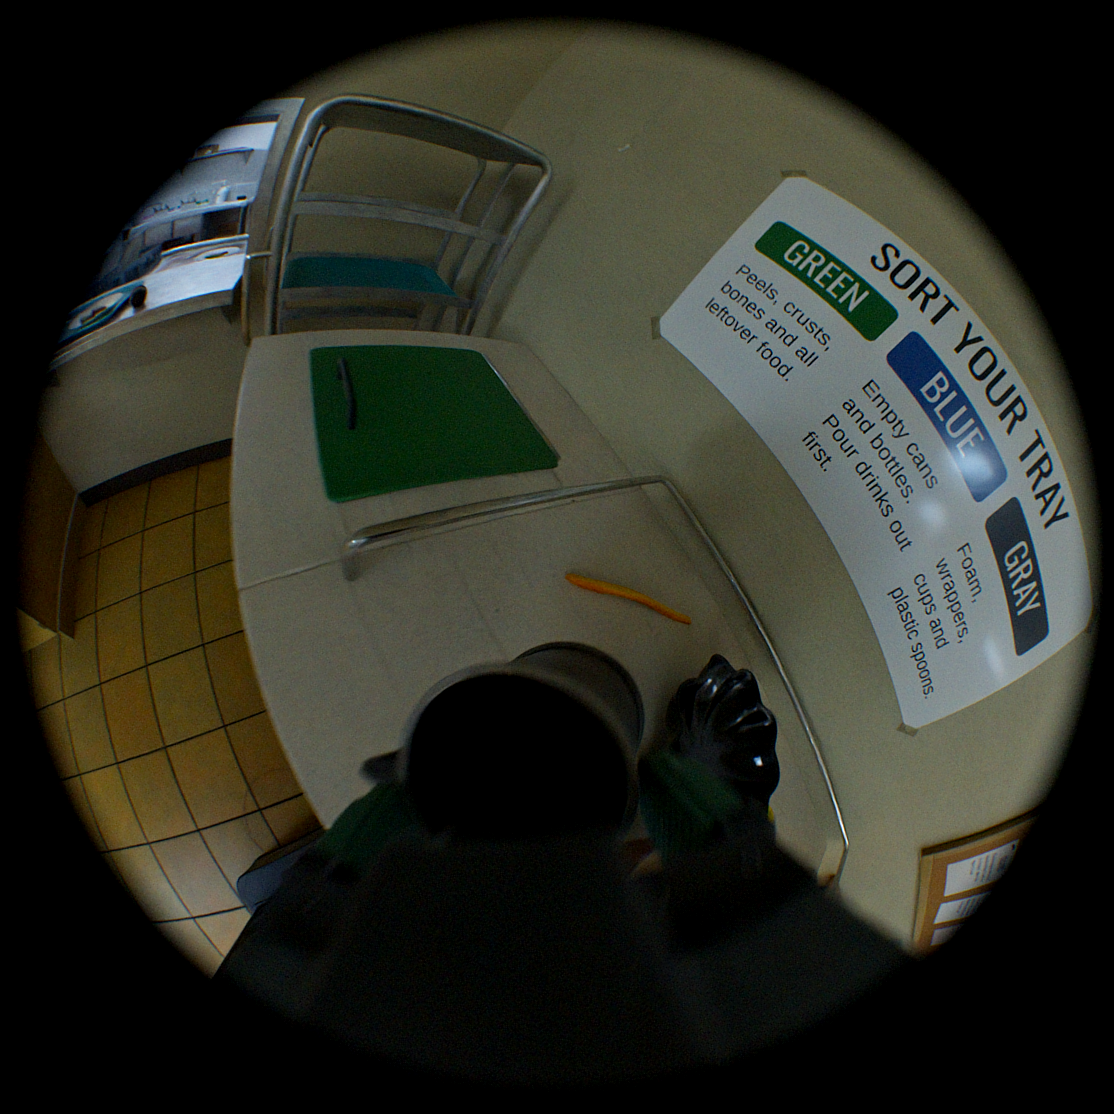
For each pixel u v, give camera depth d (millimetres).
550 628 335
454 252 777
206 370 604
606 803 115
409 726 87
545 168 333
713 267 336
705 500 496
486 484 389
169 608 608
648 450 548
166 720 446
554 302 582
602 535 452
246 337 342
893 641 296
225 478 935
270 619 195
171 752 407
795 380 328
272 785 605
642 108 195
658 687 367
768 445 391
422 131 218
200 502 825
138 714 363
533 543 381
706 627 476
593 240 454
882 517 289
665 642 412
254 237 349
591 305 523
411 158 414
